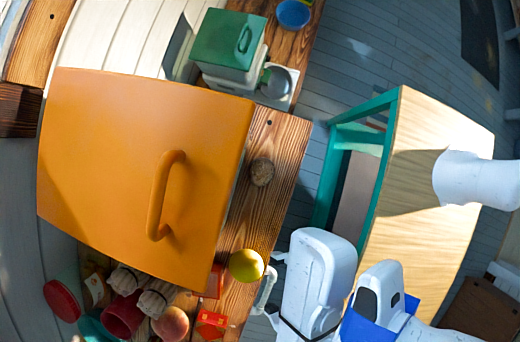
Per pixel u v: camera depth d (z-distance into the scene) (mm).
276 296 1284
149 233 146
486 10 894
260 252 378
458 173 381
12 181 193
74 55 245
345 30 1020
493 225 1222
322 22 1014
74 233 183
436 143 450
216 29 485
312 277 211
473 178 334
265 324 1326
